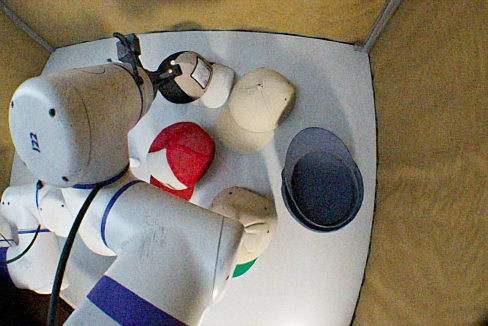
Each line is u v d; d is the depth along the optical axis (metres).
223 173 0.539
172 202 0.180
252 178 0.532
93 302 0.068
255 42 0.677
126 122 0.185
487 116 0.171
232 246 0.152
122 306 0.074
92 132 0.119
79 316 0.053
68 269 0.414
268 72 0.522
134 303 0.080
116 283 0.088
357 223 0.479
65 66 0.726
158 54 0.684
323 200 0.498
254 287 0.433
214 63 0.636
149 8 0.594
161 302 0.091
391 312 0.252
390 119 0.488
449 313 0.122
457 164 0.225
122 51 0.284
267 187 0.523
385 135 0.504
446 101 0.270
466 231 0.171
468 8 0.182
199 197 0.519
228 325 0.389
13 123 0.076
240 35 0.691
